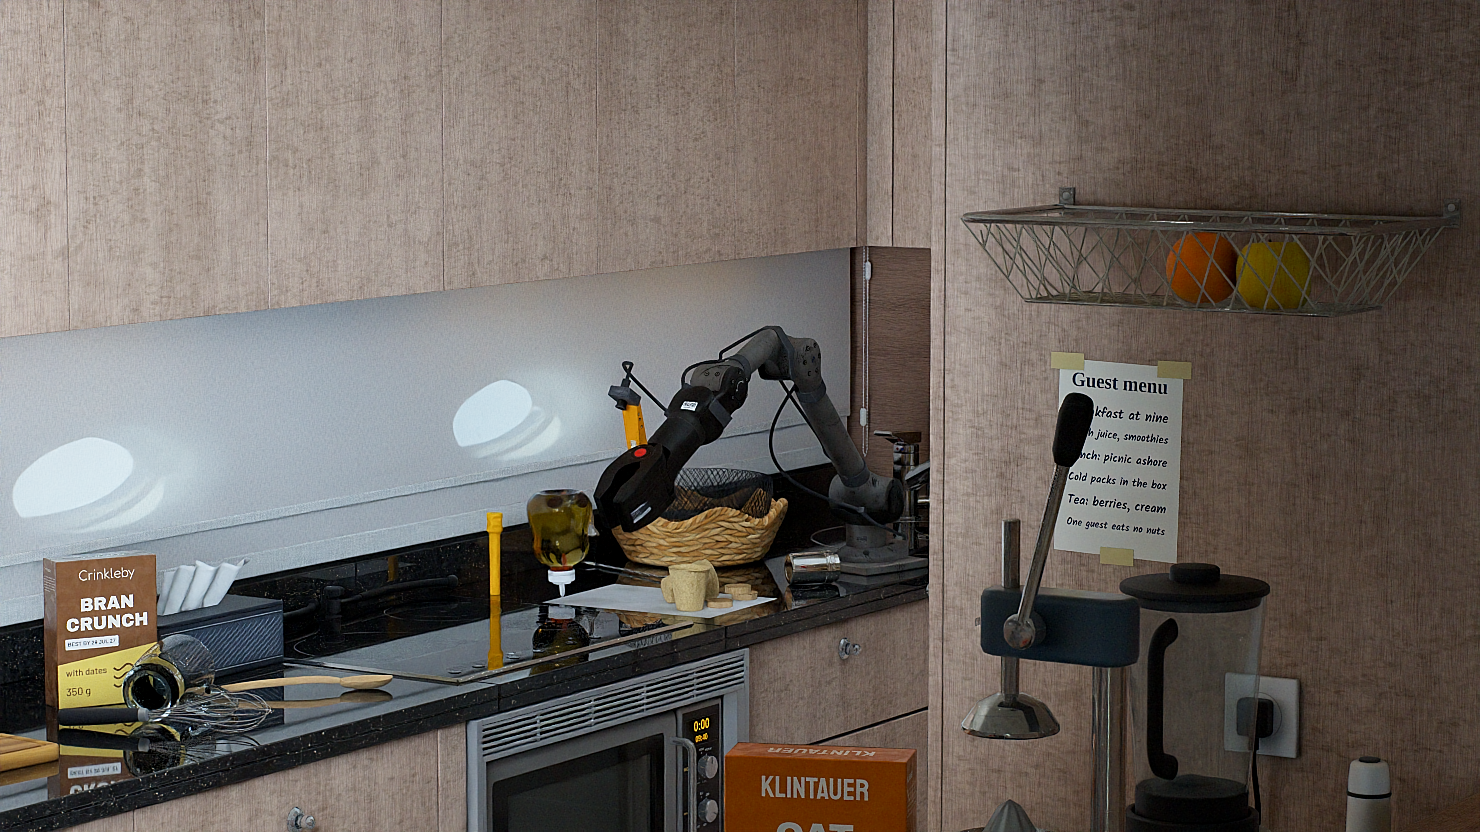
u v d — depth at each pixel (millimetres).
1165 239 3738
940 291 4145
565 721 5309
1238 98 3929
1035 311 4081
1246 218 3920
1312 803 3957
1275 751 3965
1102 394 4046
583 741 5294
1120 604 3250
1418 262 3838
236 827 4662
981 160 4100
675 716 5502
